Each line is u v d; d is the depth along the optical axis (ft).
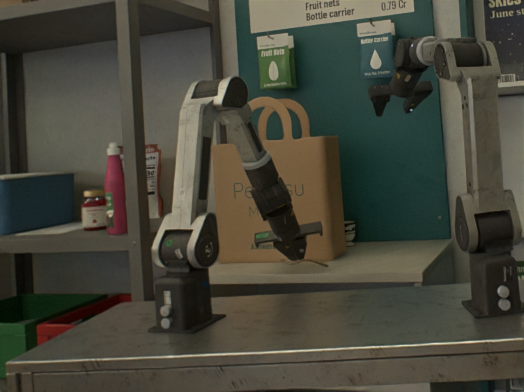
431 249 4.786
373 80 5.388
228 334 2.959
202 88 3.539
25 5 4.867
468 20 4.664
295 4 5.609
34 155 6.411
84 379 2.729
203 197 3.279
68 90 6.320
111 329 3.185
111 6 4.788
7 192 5.176
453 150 5.234
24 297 6.140
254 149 3.765
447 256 4.969
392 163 5.318
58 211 5.694
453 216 5.216
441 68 3.208
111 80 6.181
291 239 4.205
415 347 2.618
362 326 2.931
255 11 5.714
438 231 5.192
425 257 4.491
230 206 4.853
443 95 5.272
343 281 4.172
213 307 3.494
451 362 2.610
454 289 3.492
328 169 4.716
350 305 3.323
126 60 4.577
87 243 4.633
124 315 3.453
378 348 2.630
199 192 3.254
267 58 5.422
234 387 2.675
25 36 5.632
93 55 6.250
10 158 6.344
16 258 6.302
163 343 2.888
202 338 2.924
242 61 5.735
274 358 2.662
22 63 6.476
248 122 3.727
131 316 3.420
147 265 4.544
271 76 5.401
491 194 3.065
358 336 2.785
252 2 5.726
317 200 4.655
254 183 3.857
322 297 3.541
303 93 5.560
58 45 6.199
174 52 5.994
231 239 4.841
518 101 4.748
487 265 2.937
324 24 5.528
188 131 3.328
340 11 5.490
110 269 6.113
